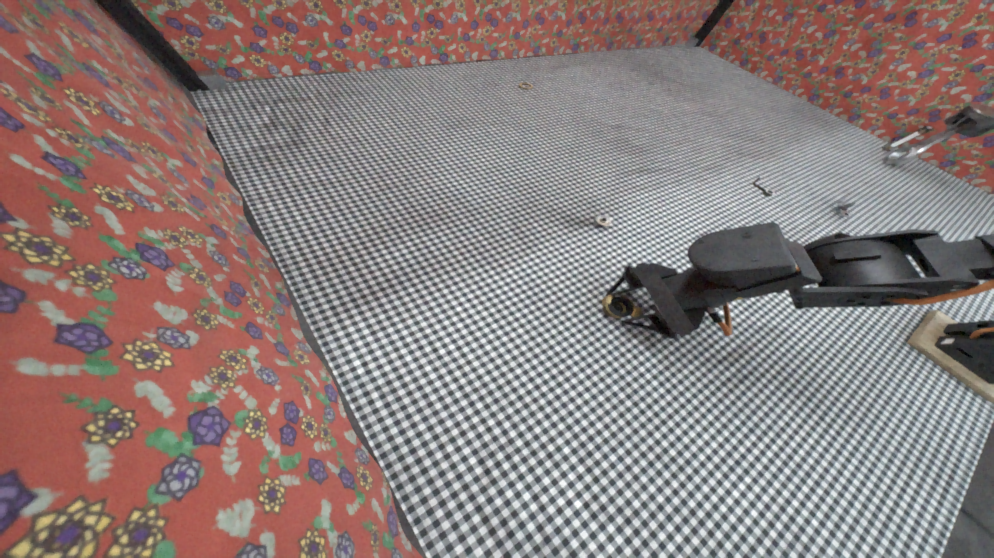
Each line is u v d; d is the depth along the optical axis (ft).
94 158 0.608
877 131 2.753
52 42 0.763
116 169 0.649
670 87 2.678
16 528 0.246
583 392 1.055
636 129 2.159
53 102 0.624
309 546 0.475
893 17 2.373
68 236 0.453
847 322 1.431
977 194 2.424
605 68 2.692
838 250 0.807
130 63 1.139
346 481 0.678
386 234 1.304
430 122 1.818
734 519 0.911
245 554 0.390
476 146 1.755
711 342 1.251
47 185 0.470
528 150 1.812
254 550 0.402
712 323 1.306
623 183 1.774
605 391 1.069
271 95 1.726
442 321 1.121
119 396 0.370
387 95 1.910
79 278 0.431
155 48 1.415
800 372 1.237
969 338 1.323
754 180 2.018
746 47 3.154
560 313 1.218
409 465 0.863
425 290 1.182
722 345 1.251
